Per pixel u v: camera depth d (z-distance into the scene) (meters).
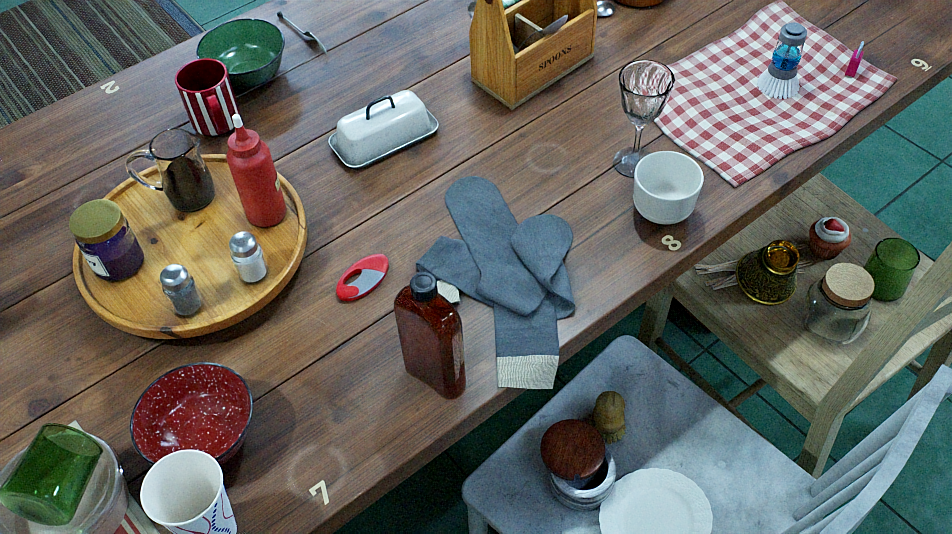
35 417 1.211
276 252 1.317
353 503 1.131
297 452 1.168
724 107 1.531
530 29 1.542
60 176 1.483
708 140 1.485
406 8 1.726
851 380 1.424
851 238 1.743
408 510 1.917
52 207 1.442
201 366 1.182
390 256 1.360
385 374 1.235
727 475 1.456
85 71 2.813
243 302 1.264
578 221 1.390
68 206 1.442
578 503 1.403
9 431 1.199
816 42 1.625
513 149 1.489
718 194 1.415
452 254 1.341
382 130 1.454
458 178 1.453
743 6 1.699
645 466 1.470
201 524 0.999
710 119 1.514
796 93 1.544
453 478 1.958
